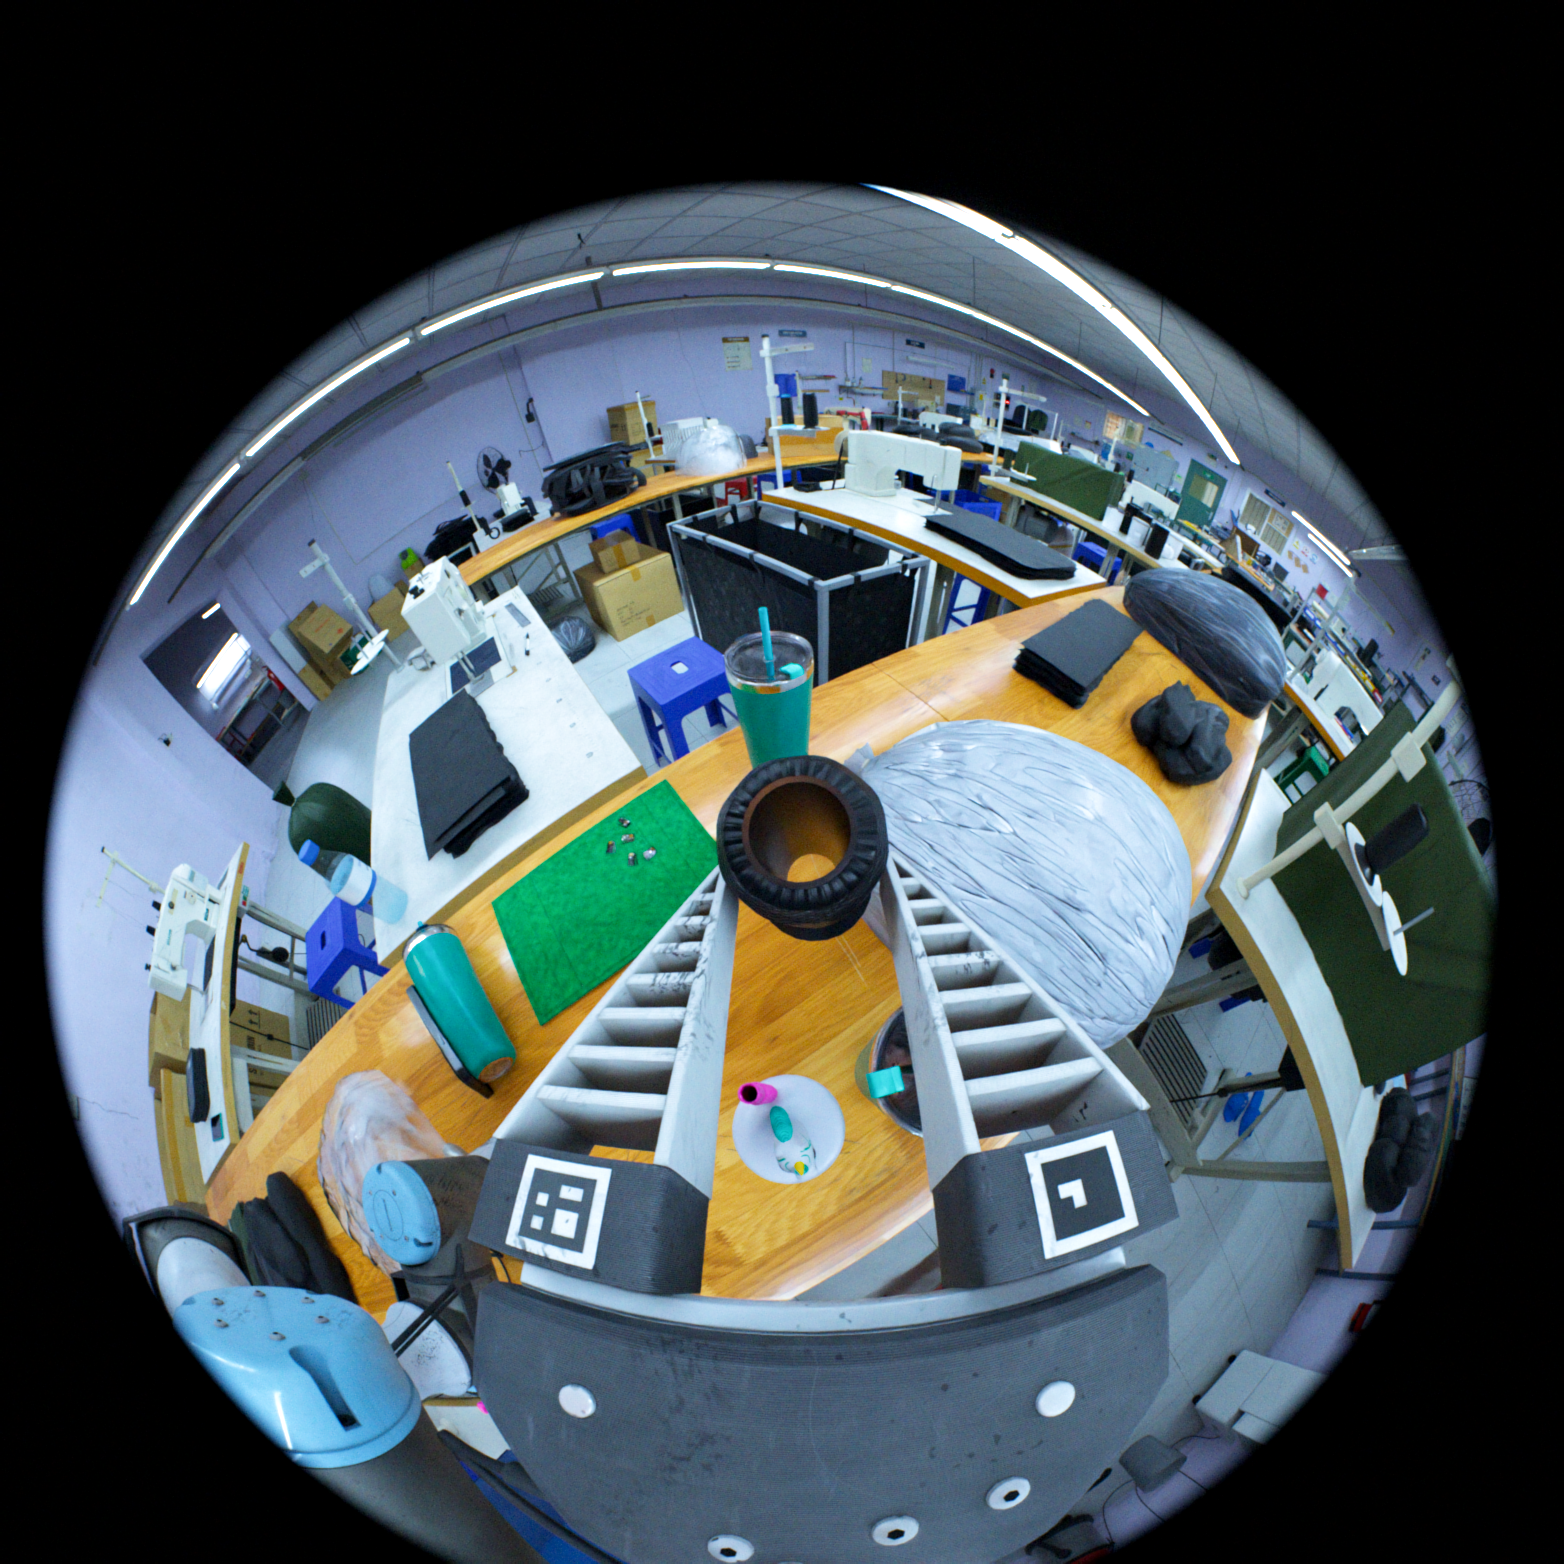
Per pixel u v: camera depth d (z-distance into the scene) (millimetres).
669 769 578
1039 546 808
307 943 923
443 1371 116
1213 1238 654
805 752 472
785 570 860
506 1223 52
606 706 1774
